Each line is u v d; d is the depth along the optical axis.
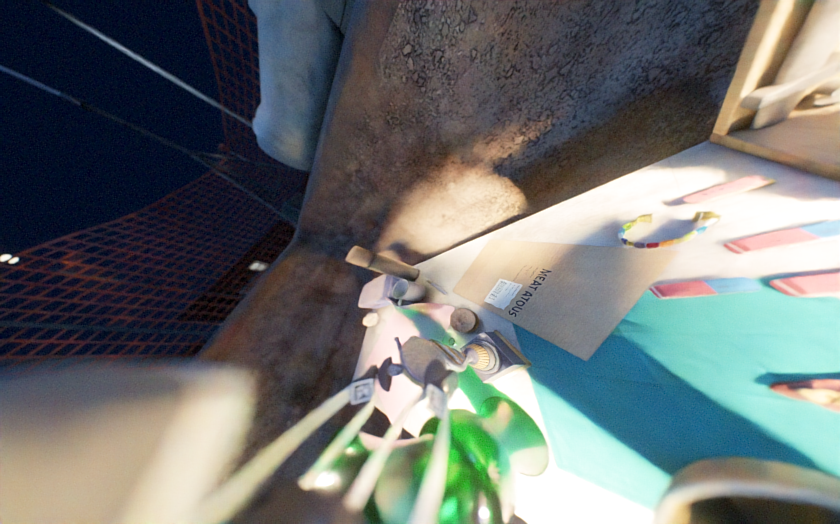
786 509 0.108
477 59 0.457
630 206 0.247
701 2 0.361
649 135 0.506
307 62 0.651
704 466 0.084
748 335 0.143
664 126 0.485
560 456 0.185
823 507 0.102
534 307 0.273
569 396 0.202
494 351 0.241
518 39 0.422
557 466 0.184
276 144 0.915
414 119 0.591
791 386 0.122
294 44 0.605
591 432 0.178
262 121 0.846
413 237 1.201
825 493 0.057
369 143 0.688
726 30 0.374
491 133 0.592
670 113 0.467
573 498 0.168
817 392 0.114
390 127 0.624
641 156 0.539
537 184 0.677
